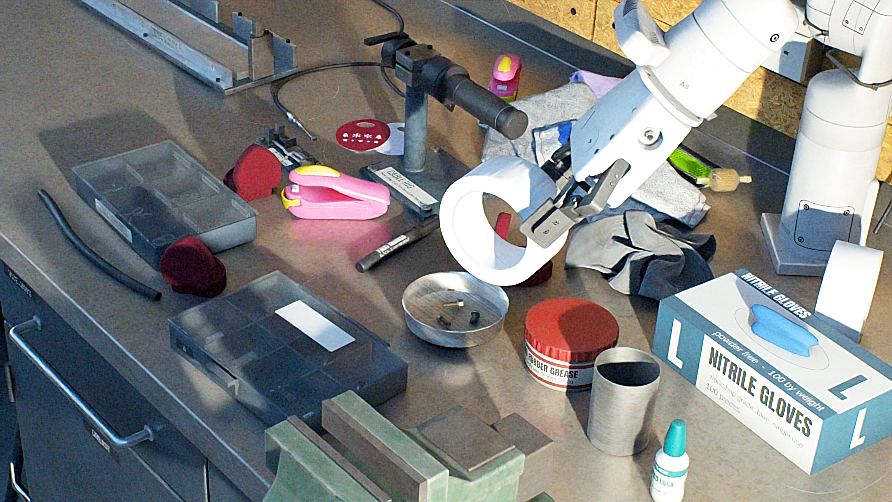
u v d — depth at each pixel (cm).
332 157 181.9
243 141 184.4
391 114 192.7
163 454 156.2
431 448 119.2
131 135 184.4
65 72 199.0
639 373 136.7
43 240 162.6
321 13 220.1
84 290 154.6
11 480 235.0
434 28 217.3
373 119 190.9
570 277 161.0
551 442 124.5
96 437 170.8
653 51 113.3
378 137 186.7
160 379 142.2
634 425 133.3
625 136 116.6
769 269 164.3
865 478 134.4
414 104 173.0
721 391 141.7
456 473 115.8
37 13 215.3
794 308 145.7
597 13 198.2
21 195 170.6
